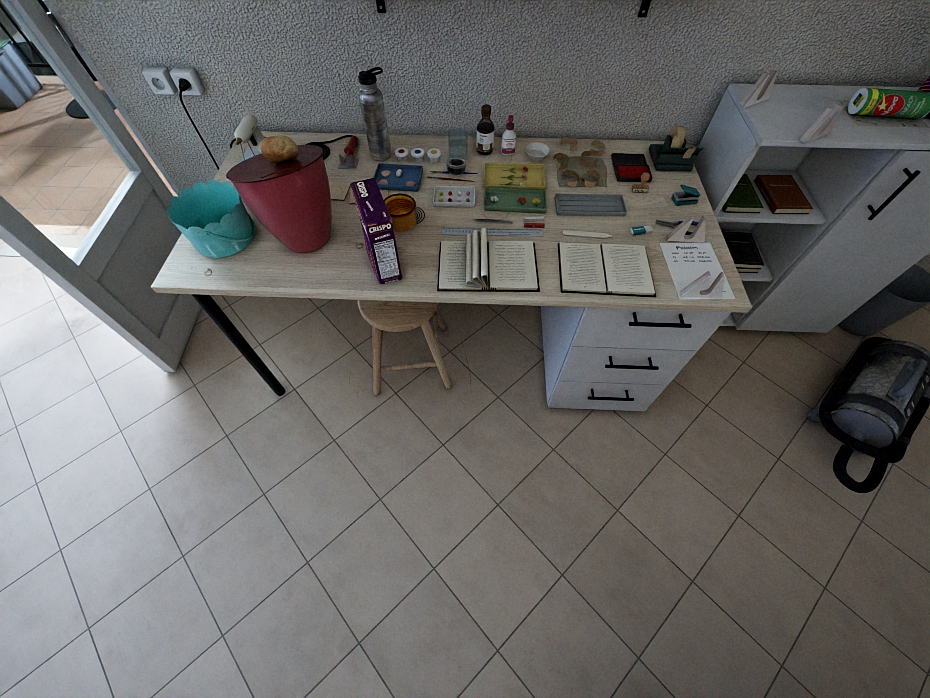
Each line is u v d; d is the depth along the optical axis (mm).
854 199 1323
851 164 1327
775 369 1858
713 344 1929
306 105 1467
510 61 1323
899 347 1628
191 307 1960
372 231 990
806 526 1512
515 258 1178
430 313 1470
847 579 1422
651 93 1384
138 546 1480
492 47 1292
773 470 1620
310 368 1865
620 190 1356
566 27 1240
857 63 1285
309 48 1317
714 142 1402
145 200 1681
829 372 1850
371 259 1110
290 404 1772
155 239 1751
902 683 1274
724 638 1335
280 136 1018
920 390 1536
